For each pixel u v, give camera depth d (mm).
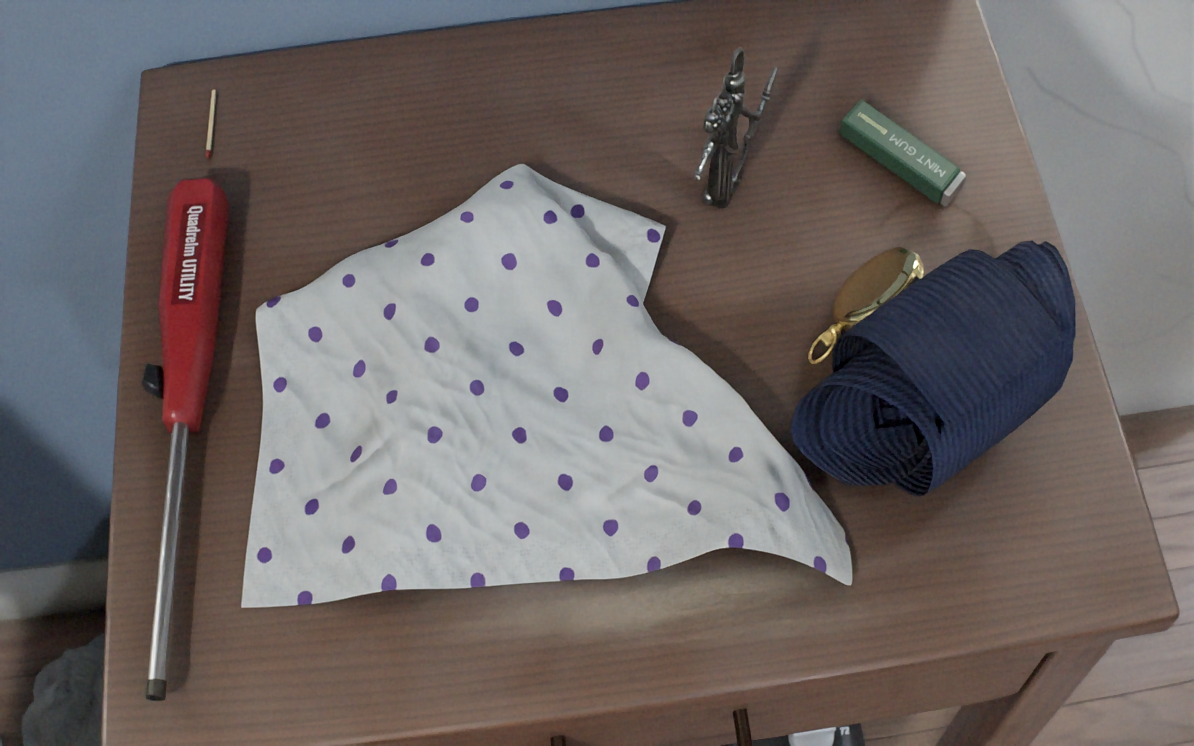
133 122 857
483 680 618
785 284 719
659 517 645
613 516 654
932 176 736
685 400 665
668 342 677
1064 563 641
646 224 723
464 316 687
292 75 793
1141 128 1171
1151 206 1248
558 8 832
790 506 630
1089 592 634
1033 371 623
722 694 615
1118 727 1329
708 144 692
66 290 986
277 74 793
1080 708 1340
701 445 653
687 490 645
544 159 760
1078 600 632
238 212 745
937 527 651
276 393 689
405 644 626
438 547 640
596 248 709
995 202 743
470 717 610
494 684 617
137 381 695
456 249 694
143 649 625
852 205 743
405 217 742
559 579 639
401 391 666
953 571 640
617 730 682
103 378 1085
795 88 783
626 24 808
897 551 646
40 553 1315
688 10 813
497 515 652
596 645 625
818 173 754
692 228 736
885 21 808
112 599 637
